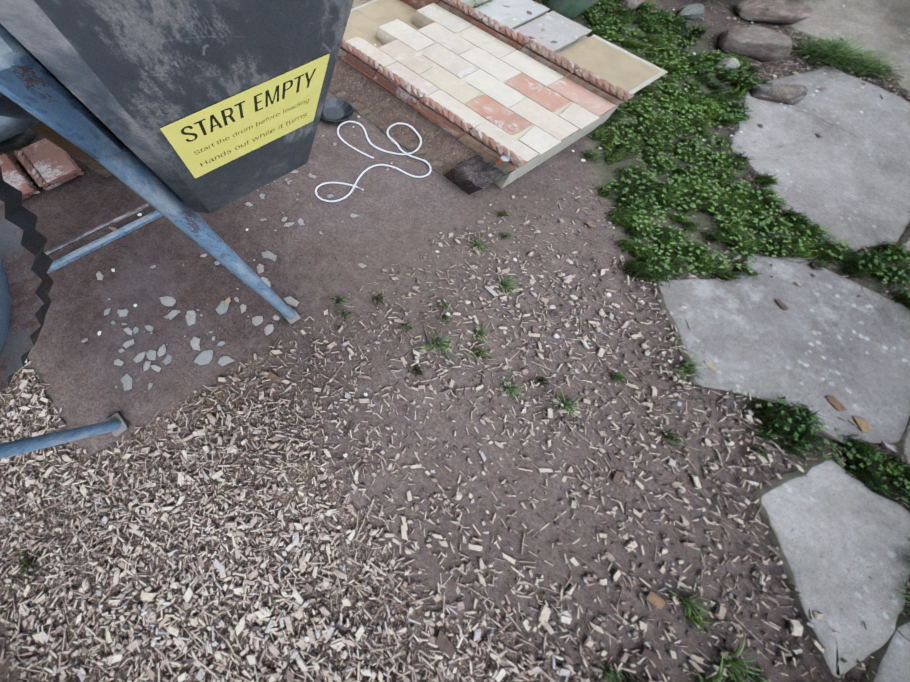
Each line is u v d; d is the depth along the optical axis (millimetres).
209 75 133
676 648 649
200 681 632
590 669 638
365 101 1170
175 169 188
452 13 1278
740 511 742
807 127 1176
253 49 133
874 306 921
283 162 281
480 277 954
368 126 1174
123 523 721
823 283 947
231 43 123
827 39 1327
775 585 692
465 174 1006
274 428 801
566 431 798
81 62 98
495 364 859
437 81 1130
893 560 698
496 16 1318
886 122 1186
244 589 675
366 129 1169
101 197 1053
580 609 667
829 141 1150
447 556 703
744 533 724
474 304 923
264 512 736
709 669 638
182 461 765
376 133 1161
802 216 1013
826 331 891
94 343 873
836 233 1009
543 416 812
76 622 653
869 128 1174
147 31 100
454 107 1082
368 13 1372
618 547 711
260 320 895
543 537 716
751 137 1157
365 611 662
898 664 638
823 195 1063
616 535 719
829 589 680
